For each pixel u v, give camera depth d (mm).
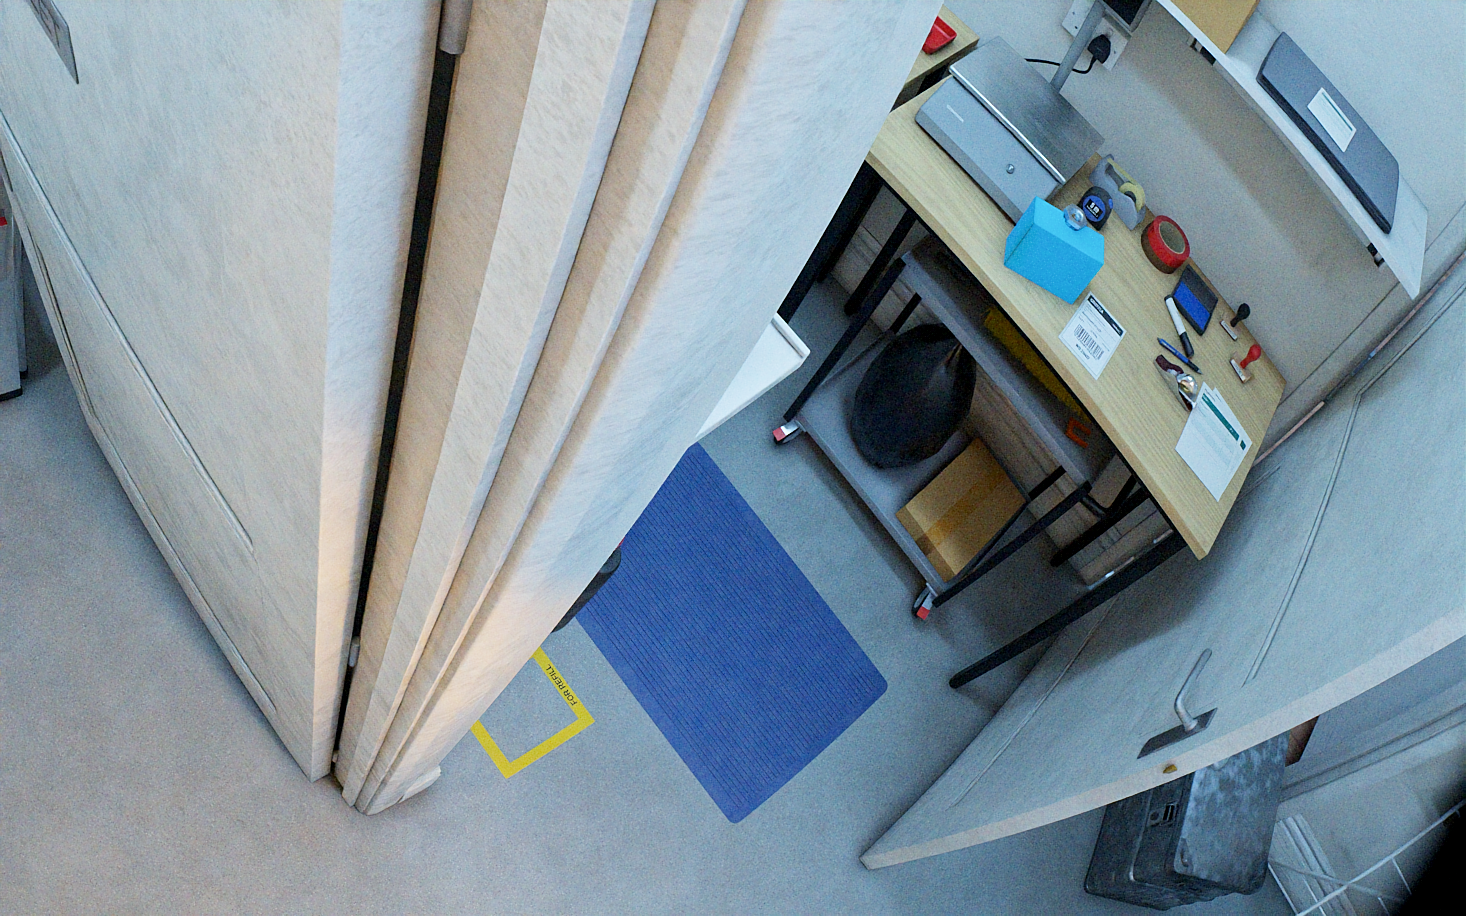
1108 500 1868
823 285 2561
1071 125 1565
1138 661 1254
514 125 353
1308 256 1230
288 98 392
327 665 973
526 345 383
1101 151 1685
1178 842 1176
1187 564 1416
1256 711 697
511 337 391
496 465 472
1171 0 1162
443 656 700
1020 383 1589
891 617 1953
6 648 1866
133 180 738
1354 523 792
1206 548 1107
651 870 1609
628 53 274
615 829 1674
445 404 507
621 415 393
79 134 859
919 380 1903
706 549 2078
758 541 2087
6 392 2216
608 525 543
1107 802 933
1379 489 774
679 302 332
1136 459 1231
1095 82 1647
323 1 332
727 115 265
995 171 1548
